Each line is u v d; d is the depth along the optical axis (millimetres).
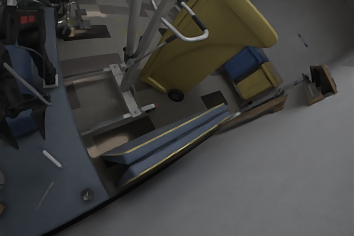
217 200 366
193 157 1101
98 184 540
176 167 1060
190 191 520
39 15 233
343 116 301
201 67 1261
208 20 879
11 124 307
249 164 472
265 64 1964
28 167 383
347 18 1054
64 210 409
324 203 146
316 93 641
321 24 1402
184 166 967
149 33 730
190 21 917
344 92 418
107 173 1021
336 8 1111
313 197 174
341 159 191
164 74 1442
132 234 363
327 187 168
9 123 298
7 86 137
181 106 1767
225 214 287
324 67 486
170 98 1676
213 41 1007
